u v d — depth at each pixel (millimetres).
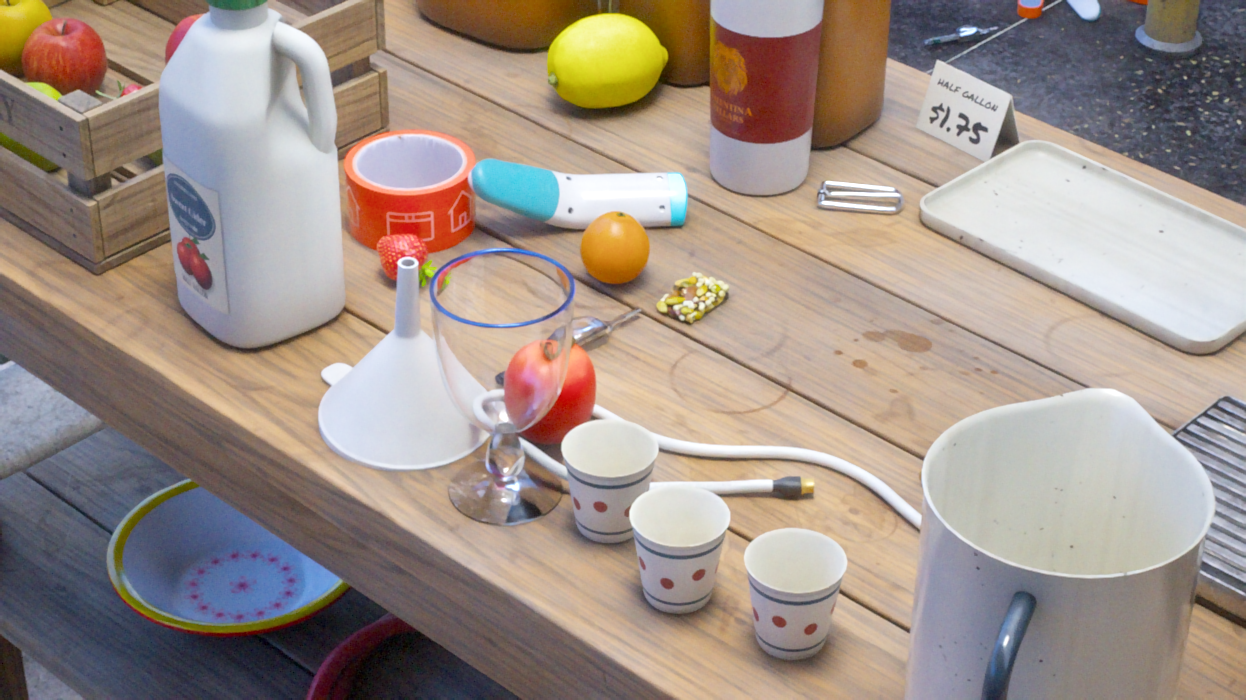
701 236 1851
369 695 2064
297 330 1729
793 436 1648
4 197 1848
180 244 1716
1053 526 1442
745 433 1650
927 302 1781
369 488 1598
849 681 1453
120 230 1799
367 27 1902
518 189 1823
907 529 1569
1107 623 1290
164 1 2098
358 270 1808
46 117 1757
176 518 2200
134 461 2323
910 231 1859
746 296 1785
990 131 1938
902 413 1670
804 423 1660
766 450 1623
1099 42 3817
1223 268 1816
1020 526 1439
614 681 1477
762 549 1470
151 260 1817
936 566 1328
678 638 1482
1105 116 3627
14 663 2306
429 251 1826
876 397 1685
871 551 1551
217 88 1622
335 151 1693
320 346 1729
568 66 1964
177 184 1685
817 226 1864
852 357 1723
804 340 1740
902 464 1624
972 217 1871
